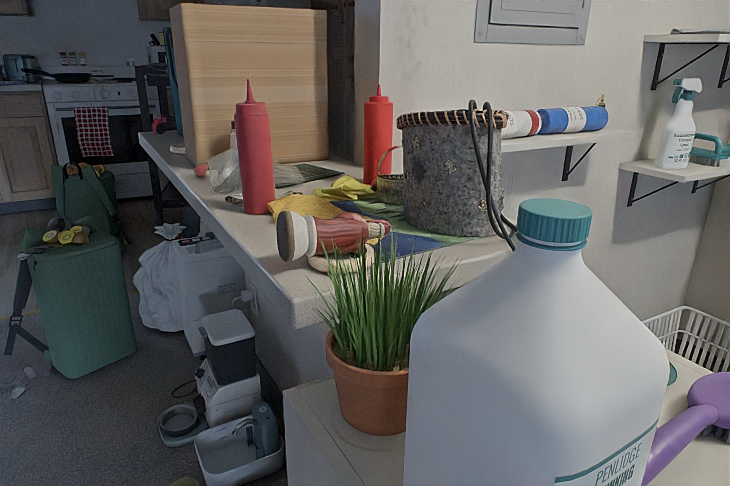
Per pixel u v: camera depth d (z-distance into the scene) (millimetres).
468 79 1177
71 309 1824
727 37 1284
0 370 1960
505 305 312
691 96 1415
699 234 1937
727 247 1877
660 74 1515
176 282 2164
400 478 447
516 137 1205
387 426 487
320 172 1097
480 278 342
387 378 453
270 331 1714
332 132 4595
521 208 315
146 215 3783
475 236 732
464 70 1163
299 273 609
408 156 745
